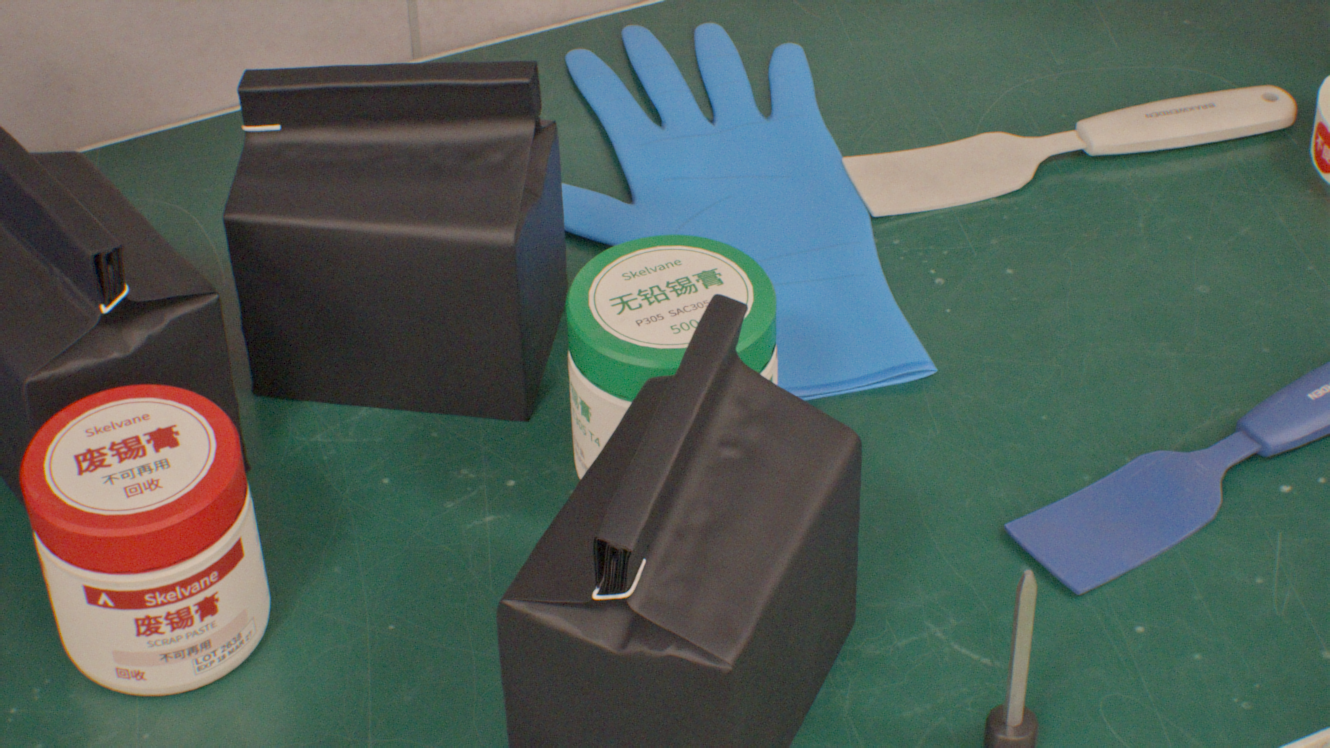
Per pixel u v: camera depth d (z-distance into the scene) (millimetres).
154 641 753
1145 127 980
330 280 839
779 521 709
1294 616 789
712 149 987
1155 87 1022
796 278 922
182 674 765
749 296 802
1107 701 764
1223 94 997
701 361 708
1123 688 768
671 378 755
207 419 761
